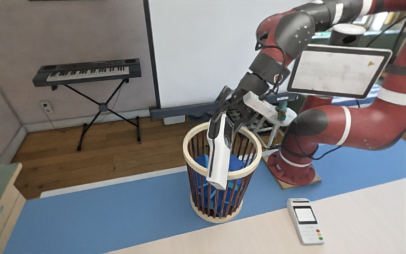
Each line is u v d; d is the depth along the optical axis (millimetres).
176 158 2160
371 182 937
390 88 614
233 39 1236
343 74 662
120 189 892
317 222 751
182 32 1139
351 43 610
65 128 2522
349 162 1030
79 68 1951
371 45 2669
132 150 2243
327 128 665
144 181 926
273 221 787
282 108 1998
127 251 699
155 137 2414
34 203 836
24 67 2056
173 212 813
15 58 1992
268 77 507
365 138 650
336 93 702
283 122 1886
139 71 1962
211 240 730
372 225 780
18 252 695
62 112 2427
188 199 859
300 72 684
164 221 785
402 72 583
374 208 834
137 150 2244
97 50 2132
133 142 2342
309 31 495
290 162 884
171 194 876
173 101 1384
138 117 2661
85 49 2099
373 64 628
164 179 936
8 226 1088
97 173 1995
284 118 1835
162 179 936
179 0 1044
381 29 2889
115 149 2251
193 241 727
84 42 2060
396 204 849
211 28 1166
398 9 616
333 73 666
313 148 826
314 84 699
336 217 802
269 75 506
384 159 1049
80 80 1873
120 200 851
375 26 2920
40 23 1881
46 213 804
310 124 692
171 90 1332
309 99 745
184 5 1063
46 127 2468
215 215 762
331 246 720
